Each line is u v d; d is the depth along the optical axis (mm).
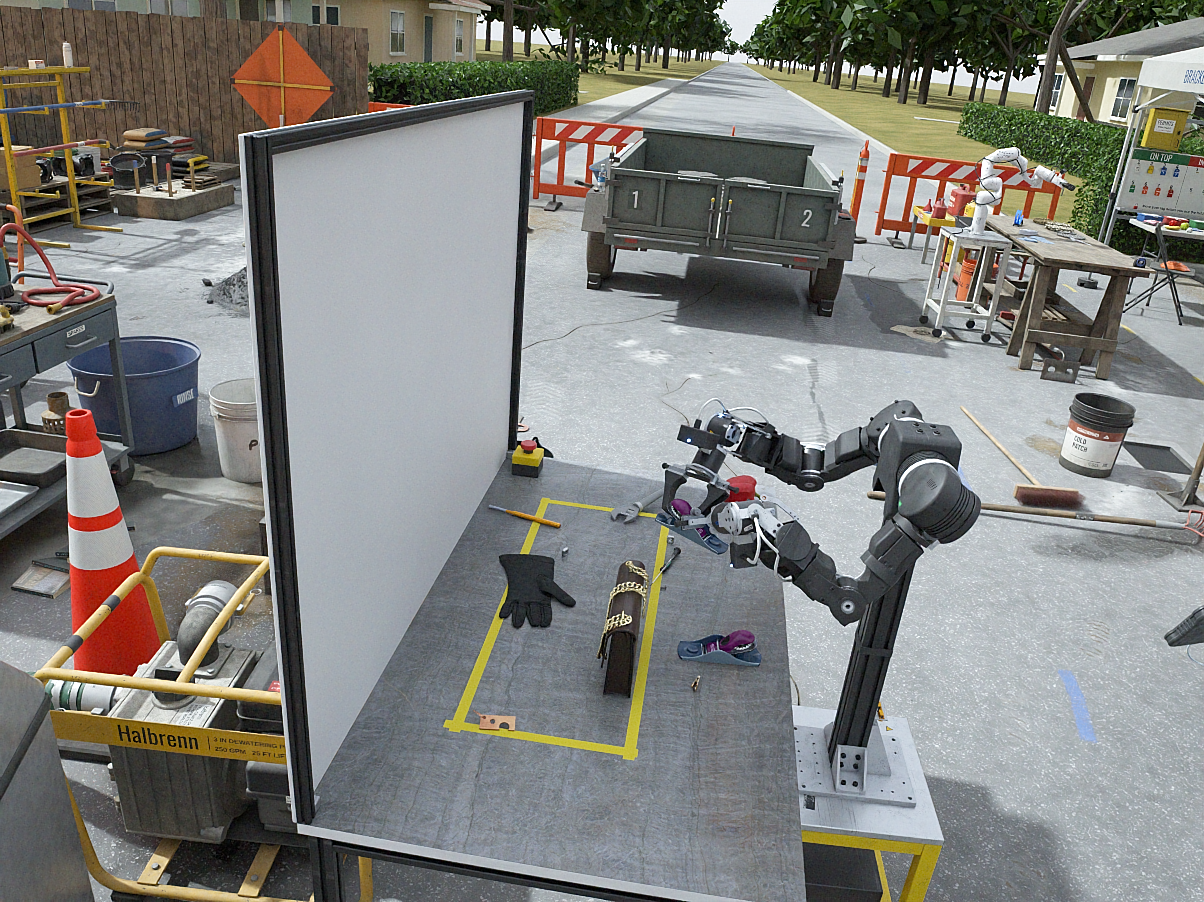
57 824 1718
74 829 1803
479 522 2092
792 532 1517
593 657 1669
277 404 1002
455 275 1710
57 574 3065
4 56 11130
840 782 1852
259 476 3870
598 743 1463
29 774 1599
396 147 1311
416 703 1513
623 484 2336
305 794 1236
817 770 1888
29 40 11013
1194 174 9703
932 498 1440
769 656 1716
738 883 1233
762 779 1419
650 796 1368
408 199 1394
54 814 1705
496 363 2158
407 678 1570
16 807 1542
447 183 1581
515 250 2200
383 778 1354
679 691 1600
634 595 1604
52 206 8073
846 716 1835
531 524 2105
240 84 10211
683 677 1637
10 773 1509
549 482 2311
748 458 1853
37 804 1629
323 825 1263
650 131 8513
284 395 1014
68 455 2169
